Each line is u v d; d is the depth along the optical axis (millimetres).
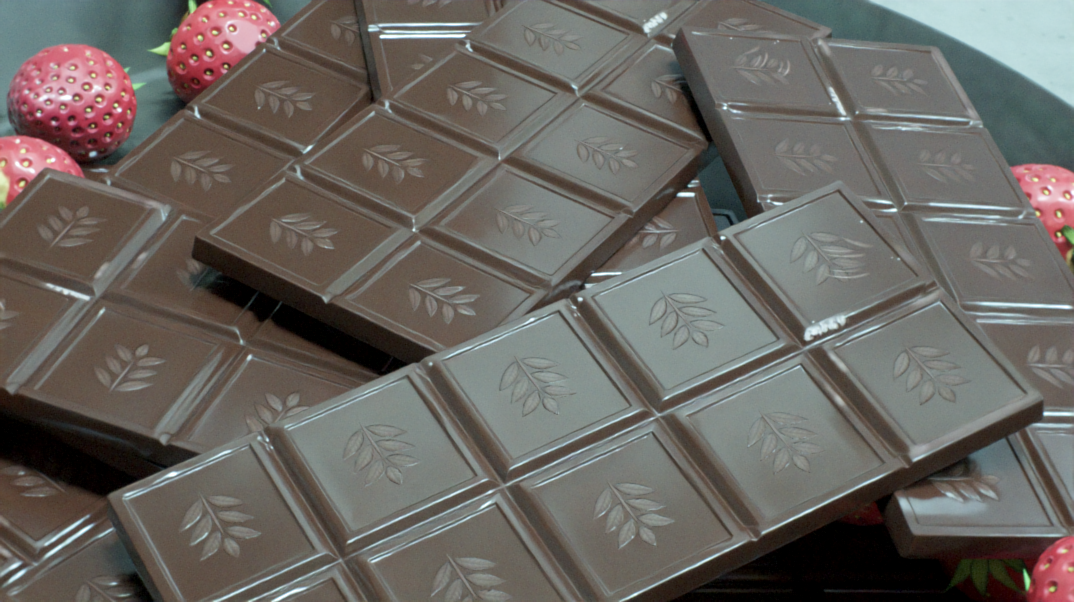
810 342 478
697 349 477
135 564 448
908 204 540
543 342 479
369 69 589
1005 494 466
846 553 499
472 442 463
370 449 461
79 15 648
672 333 480
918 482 463
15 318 502
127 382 489
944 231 535
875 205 537
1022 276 528
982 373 471
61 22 645
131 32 655
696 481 453
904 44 596
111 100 601
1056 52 694
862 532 506
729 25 601
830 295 486
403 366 502
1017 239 540
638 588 436
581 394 469
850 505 453
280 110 579
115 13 653
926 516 455
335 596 437
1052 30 704
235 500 453
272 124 575
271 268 502
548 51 583
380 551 443
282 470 458
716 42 576
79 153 605
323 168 534
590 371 473
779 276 490
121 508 451
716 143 549
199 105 578
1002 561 485
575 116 561
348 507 451
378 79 577
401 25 598
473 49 582
